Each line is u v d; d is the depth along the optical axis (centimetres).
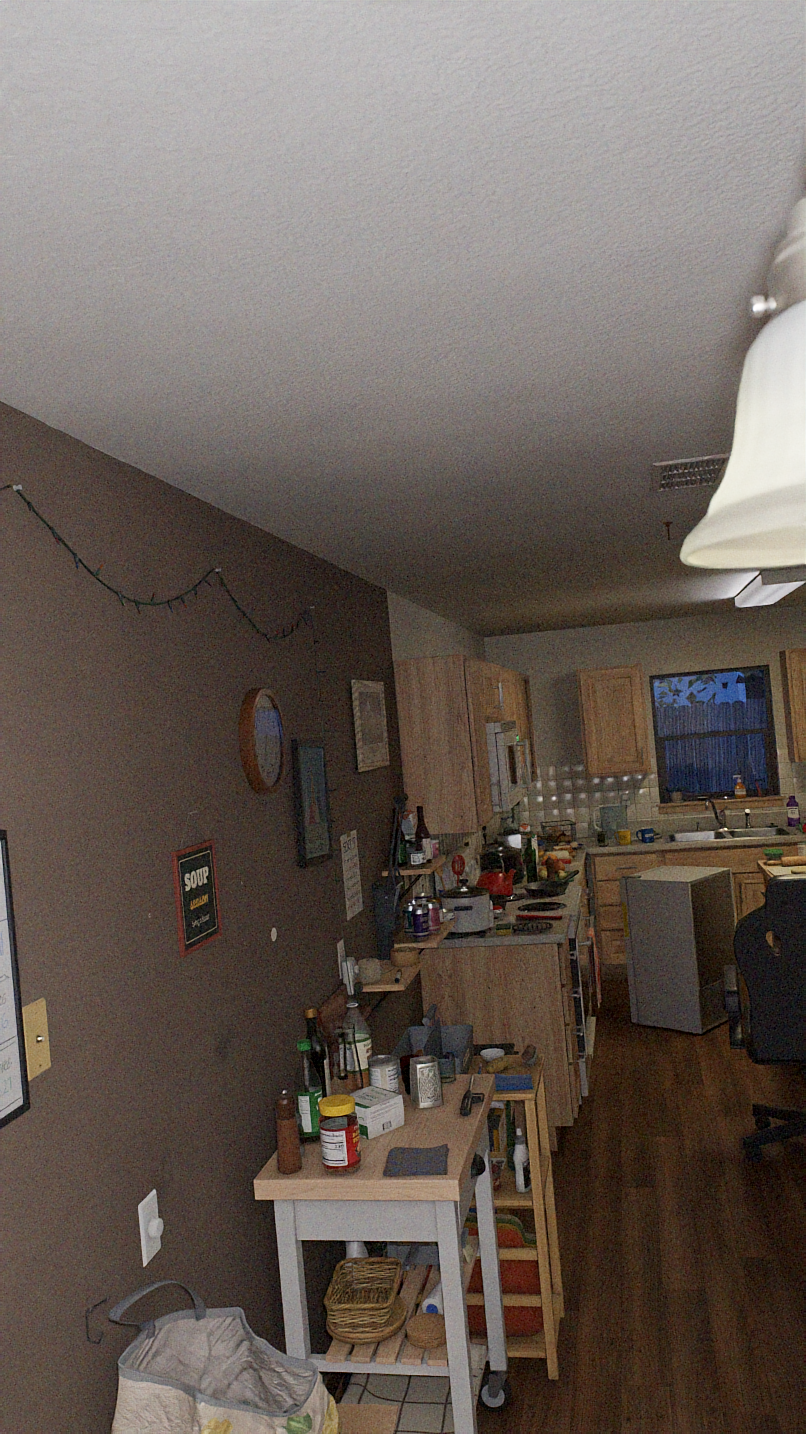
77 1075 179.9
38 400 175.8
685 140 111.7
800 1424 269.9
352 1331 241.7
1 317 141.4
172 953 220.3
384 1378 271.4
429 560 387.6
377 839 405.5
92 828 192.1
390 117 102.7
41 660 180.0
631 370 187.1
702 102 104.8
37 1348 161.9
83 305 139.9
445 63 95.0
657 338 171.8
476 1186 283.4
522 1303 298.5
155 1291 200.4
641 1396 286.1
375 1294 257.0
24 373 162.9
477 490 275.1
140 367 164.6
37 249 123.3
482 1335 307.6
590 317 160.0
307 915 312.0
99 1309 180.4
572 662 777.0
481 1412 285.3
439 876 500.6
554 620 692.4
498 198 120.7
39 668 179.2
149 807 215.6
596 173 117.0
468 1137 248.8
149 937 210.6
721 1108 481.2
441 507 293.0
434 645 570.5
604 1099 504.6
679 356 181.8
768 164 118.3
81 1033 182.3
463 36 91.5
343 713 372.0
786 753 748.0
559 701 779.3
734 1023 456.9
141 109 98.0
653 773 766.5
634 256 139.5
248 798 272.0
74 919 183.3
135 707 213.3
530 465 252.4
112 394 176.0
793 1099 484.4
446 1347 237.8
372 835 398.2
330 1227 238.9
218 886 244.6
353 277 138.5
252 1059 259.2
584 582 497.1
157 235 122.4
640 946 610.6
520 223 127.3
